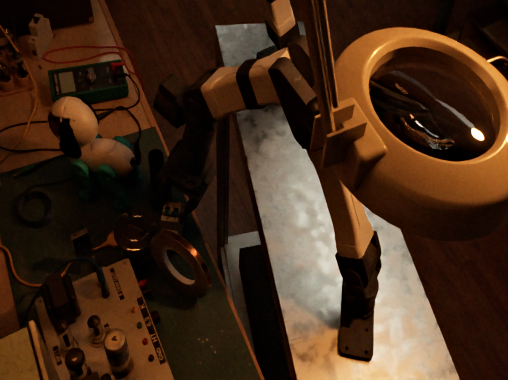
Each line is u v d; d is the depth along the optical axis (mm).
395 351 1018
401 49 503
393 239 1166
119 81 1296
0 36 1355
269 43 1464
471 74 503
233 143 2564
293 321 1015
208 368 978
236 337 1020
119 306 955
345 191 864
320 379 961
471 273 2384
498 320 2273
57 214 1101
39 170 1152
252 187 1179
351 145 415
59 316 892
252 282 1867
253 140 1256
